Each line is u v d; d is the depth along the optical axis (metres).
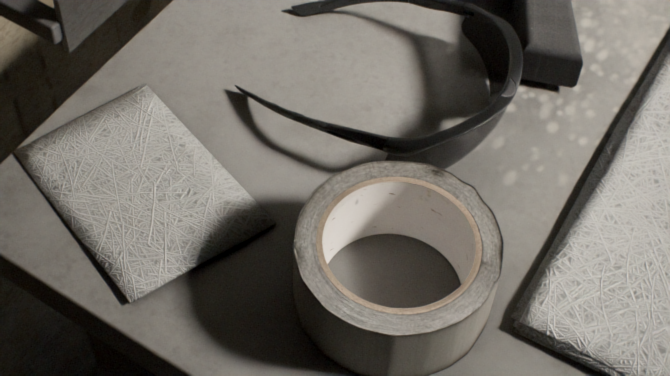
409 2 0.654
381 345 0.503
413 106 0.637
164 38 0.666
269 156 0.613
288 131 0.624
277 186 0.601
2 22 0.815
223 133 0.622
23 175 0.602
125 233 0.577
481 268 0.514
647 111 0.629
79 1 0.500
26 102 0.896
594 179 0.603
